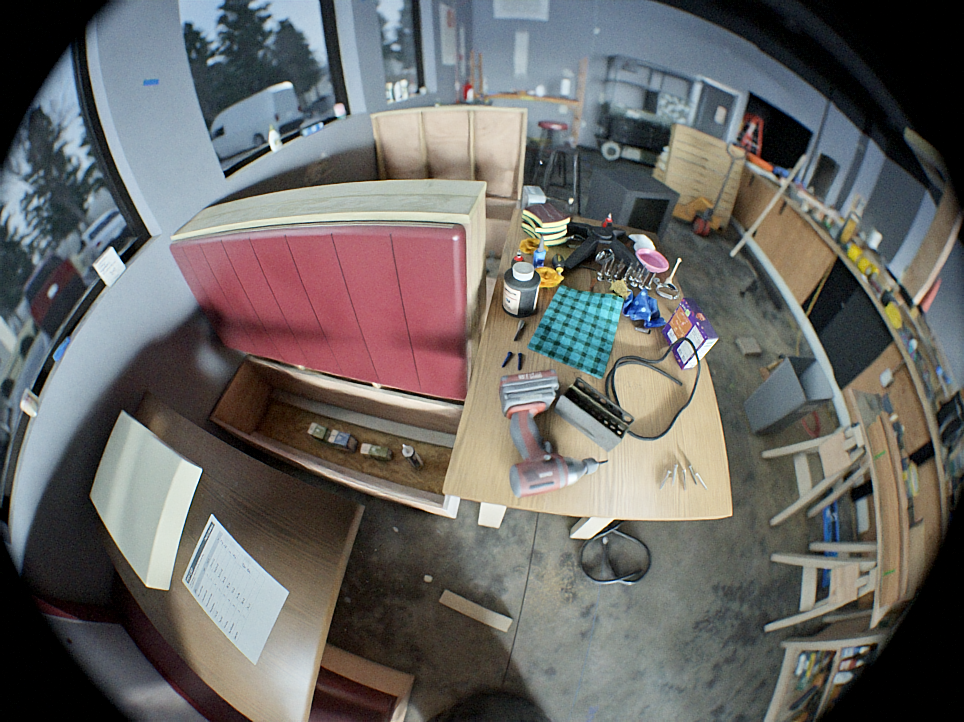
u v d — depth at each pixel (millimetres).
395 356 841
